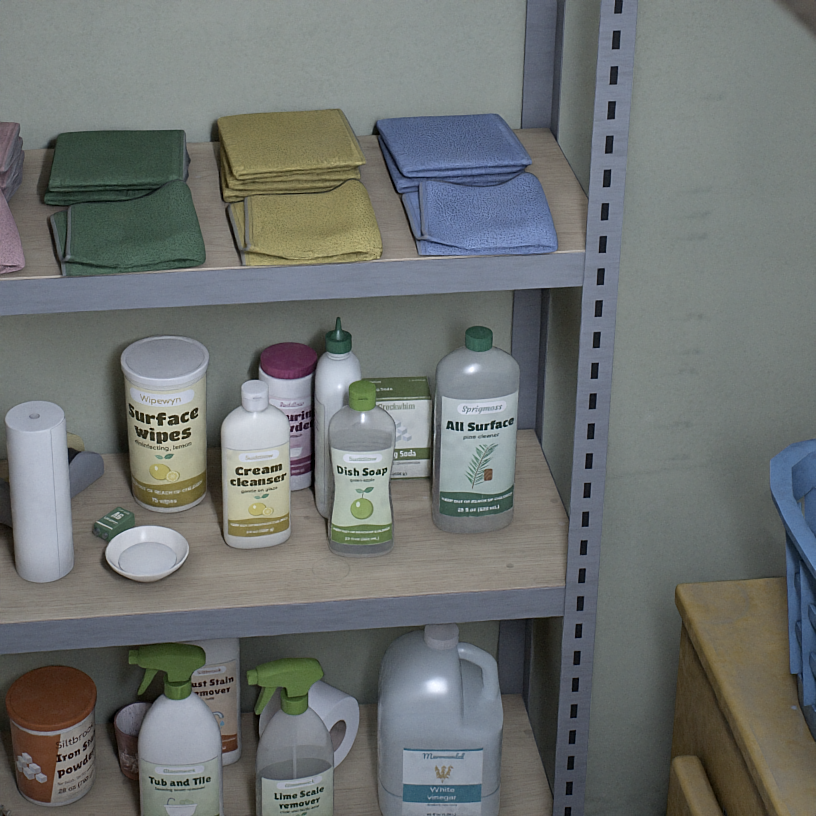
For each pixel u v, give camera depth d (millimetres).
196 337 2376
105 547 2225
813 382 2502
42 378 2375
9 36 2193
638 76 2300
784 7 457
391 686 2352
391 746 2347
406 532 2253
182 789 2339
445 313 2401
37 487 2112
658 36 2282
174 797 2343
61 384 2381
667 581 2604
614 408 2484
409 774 2353
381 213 2075
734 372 2482
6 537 2243
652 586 2604
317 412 2232
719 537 2584
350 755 2517
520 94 2293
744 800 2022
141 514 2285
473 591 2153
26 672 2547
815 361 2489
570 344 2439
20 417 2111
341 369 2213
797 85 2328
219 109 2258
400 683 2342
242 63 2238
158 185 2075
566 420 2484
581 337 2031
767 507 2573
